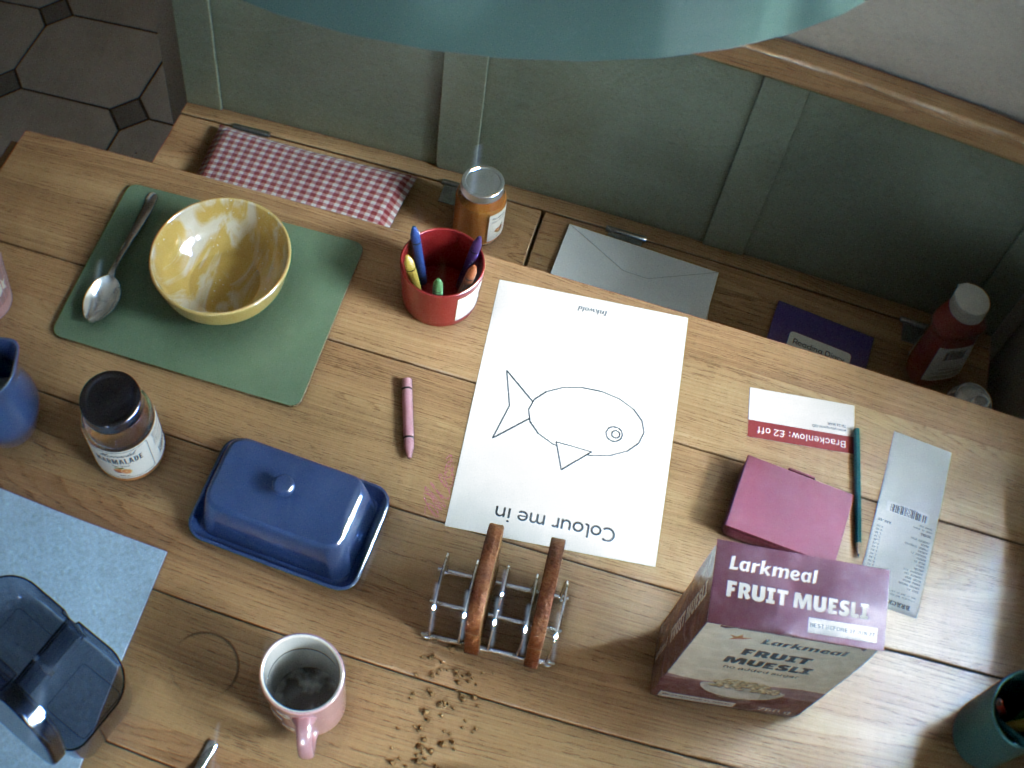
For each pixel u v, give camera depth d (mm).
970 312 1516
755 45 1402
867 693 1158
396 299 1330
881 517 1254
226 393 1257
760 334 1697
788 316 1708
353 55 1633
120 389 1124
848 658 965
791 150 1551
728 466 1269
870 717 1146
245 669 1119
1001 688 1121
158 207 1357
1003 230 1545
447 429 1261
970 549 1245
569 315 1340
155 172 1387
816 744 1129
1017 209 1503
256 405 1254
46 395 1236
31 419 1173
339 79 1684
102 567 1149
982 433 1316
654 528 1227
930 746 1134
